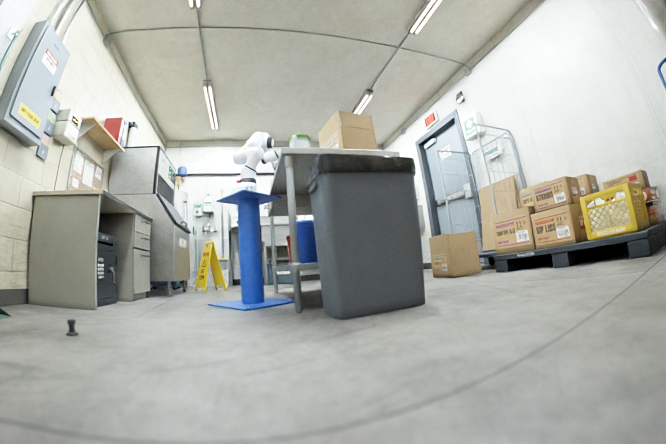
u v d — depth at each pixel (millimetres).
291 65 3161
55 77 1332
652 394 151
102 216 1925
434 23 2531
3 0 774
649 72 1110
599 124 1616
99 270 1467
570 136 1916
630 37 1183
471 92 3153
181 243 2777
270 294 2453
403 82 3613
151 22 2177
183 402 375
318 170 1223
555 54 1922
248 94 3650
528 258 1923
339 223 1167
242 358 638
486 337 573
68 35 1494
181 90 3335
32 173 1311
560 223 1430
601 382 225
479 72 2968
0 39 848
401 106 4243
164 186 2861
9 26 886
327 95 3855
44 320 829
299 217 4733
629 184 984
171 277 2382
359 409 353
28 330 635
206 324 1089
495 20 2388
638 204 990
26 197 1252
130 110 2974
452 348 554
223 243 4445
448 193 3879
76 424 238
